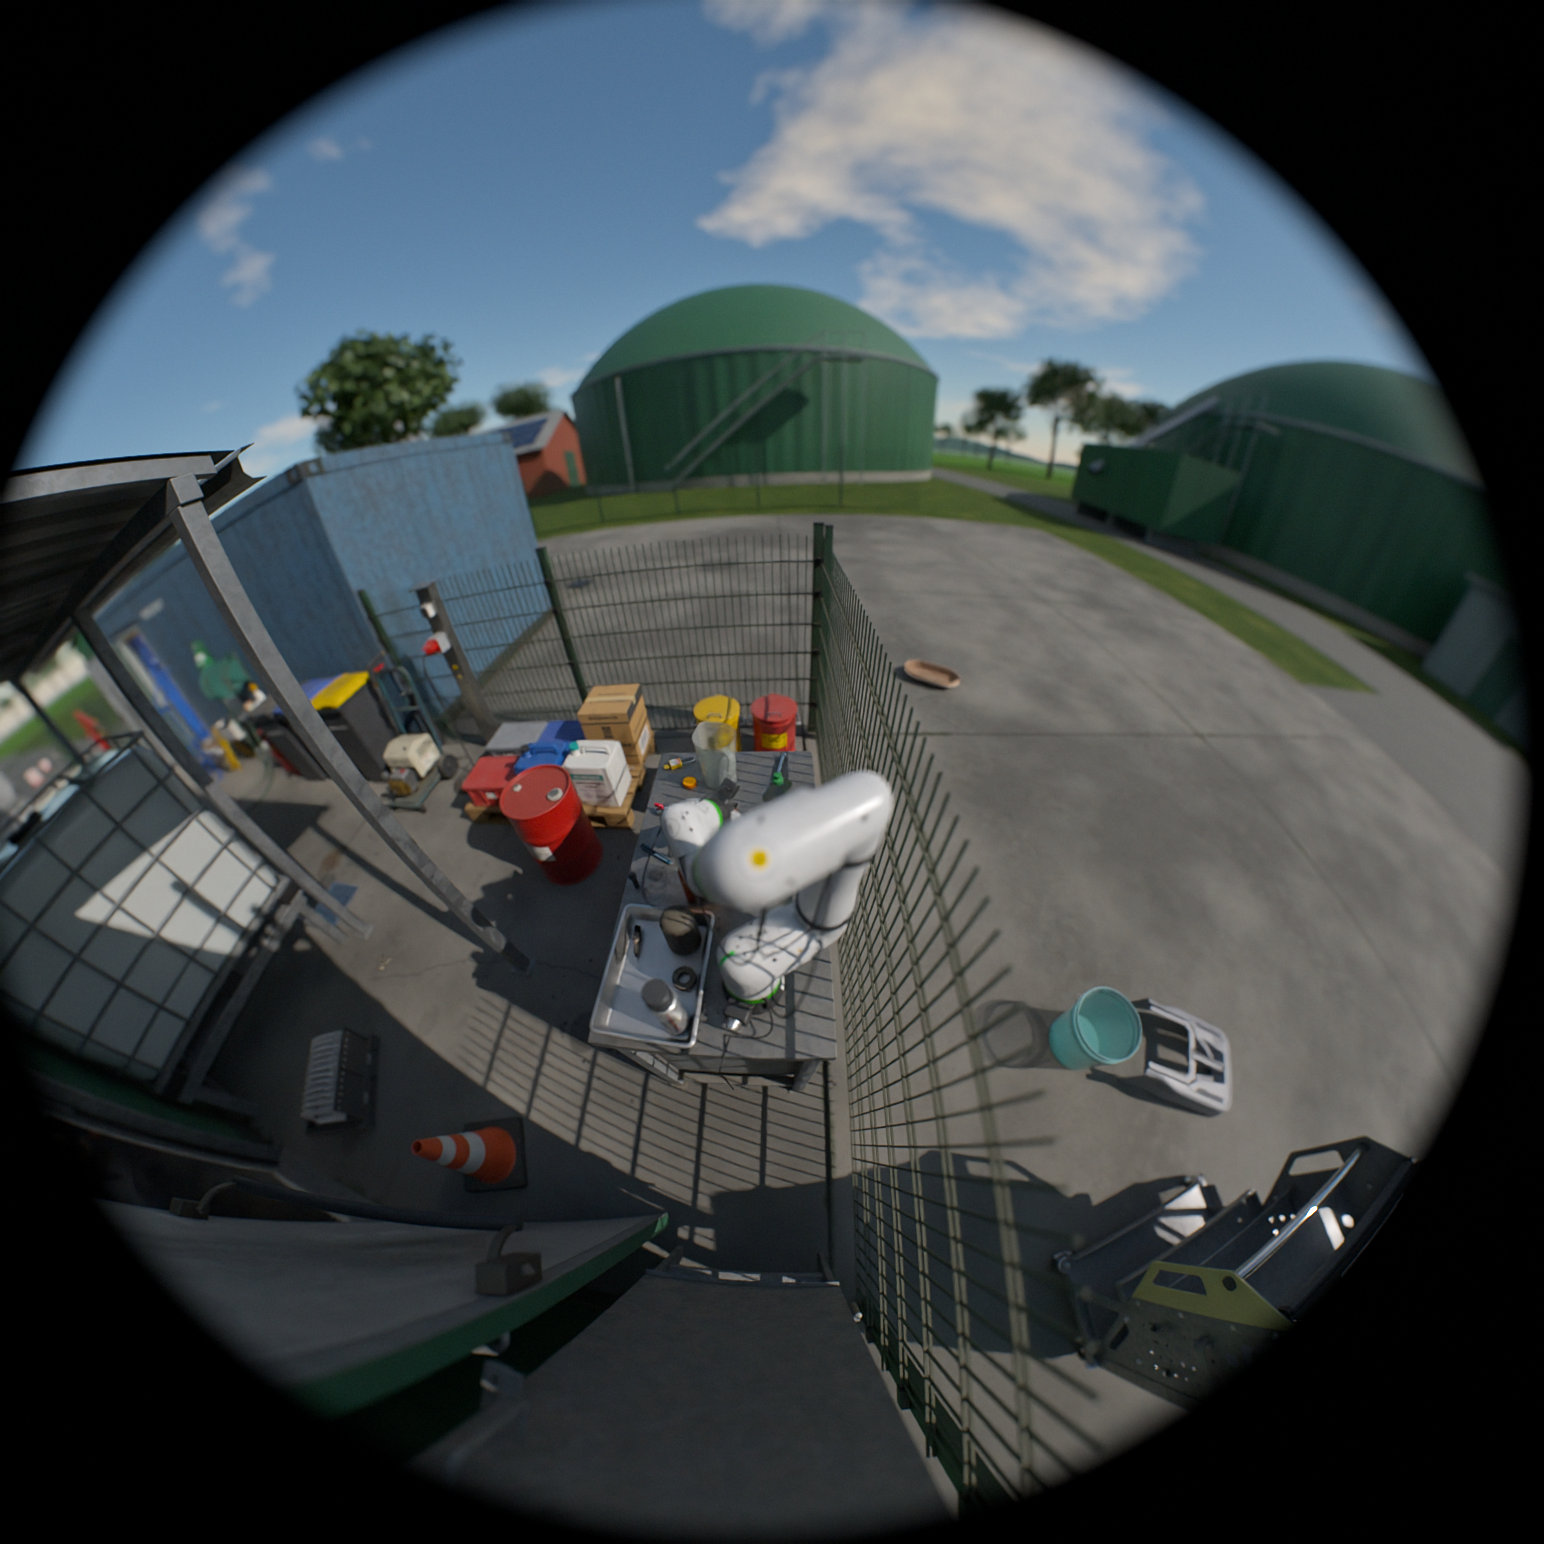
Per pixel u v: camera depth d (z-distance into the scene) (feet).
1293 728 9.056
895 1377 1.362
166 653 8.459
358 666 9.091
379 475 7.750
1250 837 6.316
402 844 3.739
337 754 2.968
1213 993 4.308
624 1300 1.638
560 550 30.475
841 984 5.417
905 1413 1.577
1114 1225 2.568
